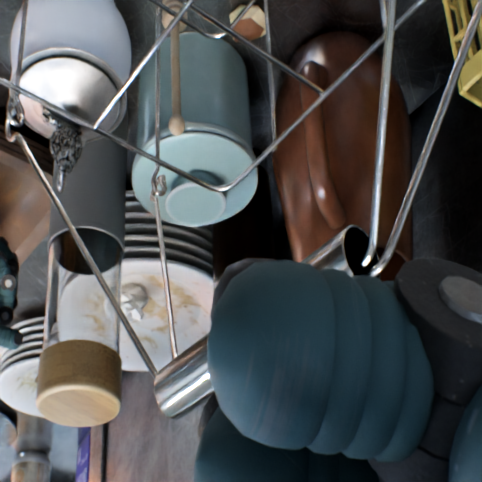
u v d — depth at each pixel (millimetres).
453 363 56
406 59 691
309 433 57
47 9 568
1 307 611
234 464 66
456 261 671
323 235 582
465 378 56
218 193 629
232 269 62
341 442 57
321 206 556
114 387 591
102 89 579
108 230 635
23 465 1314
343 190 584
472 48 512
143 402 1070
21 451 1336
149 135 624
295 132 619
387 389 56
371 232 248
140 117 649
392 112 615
